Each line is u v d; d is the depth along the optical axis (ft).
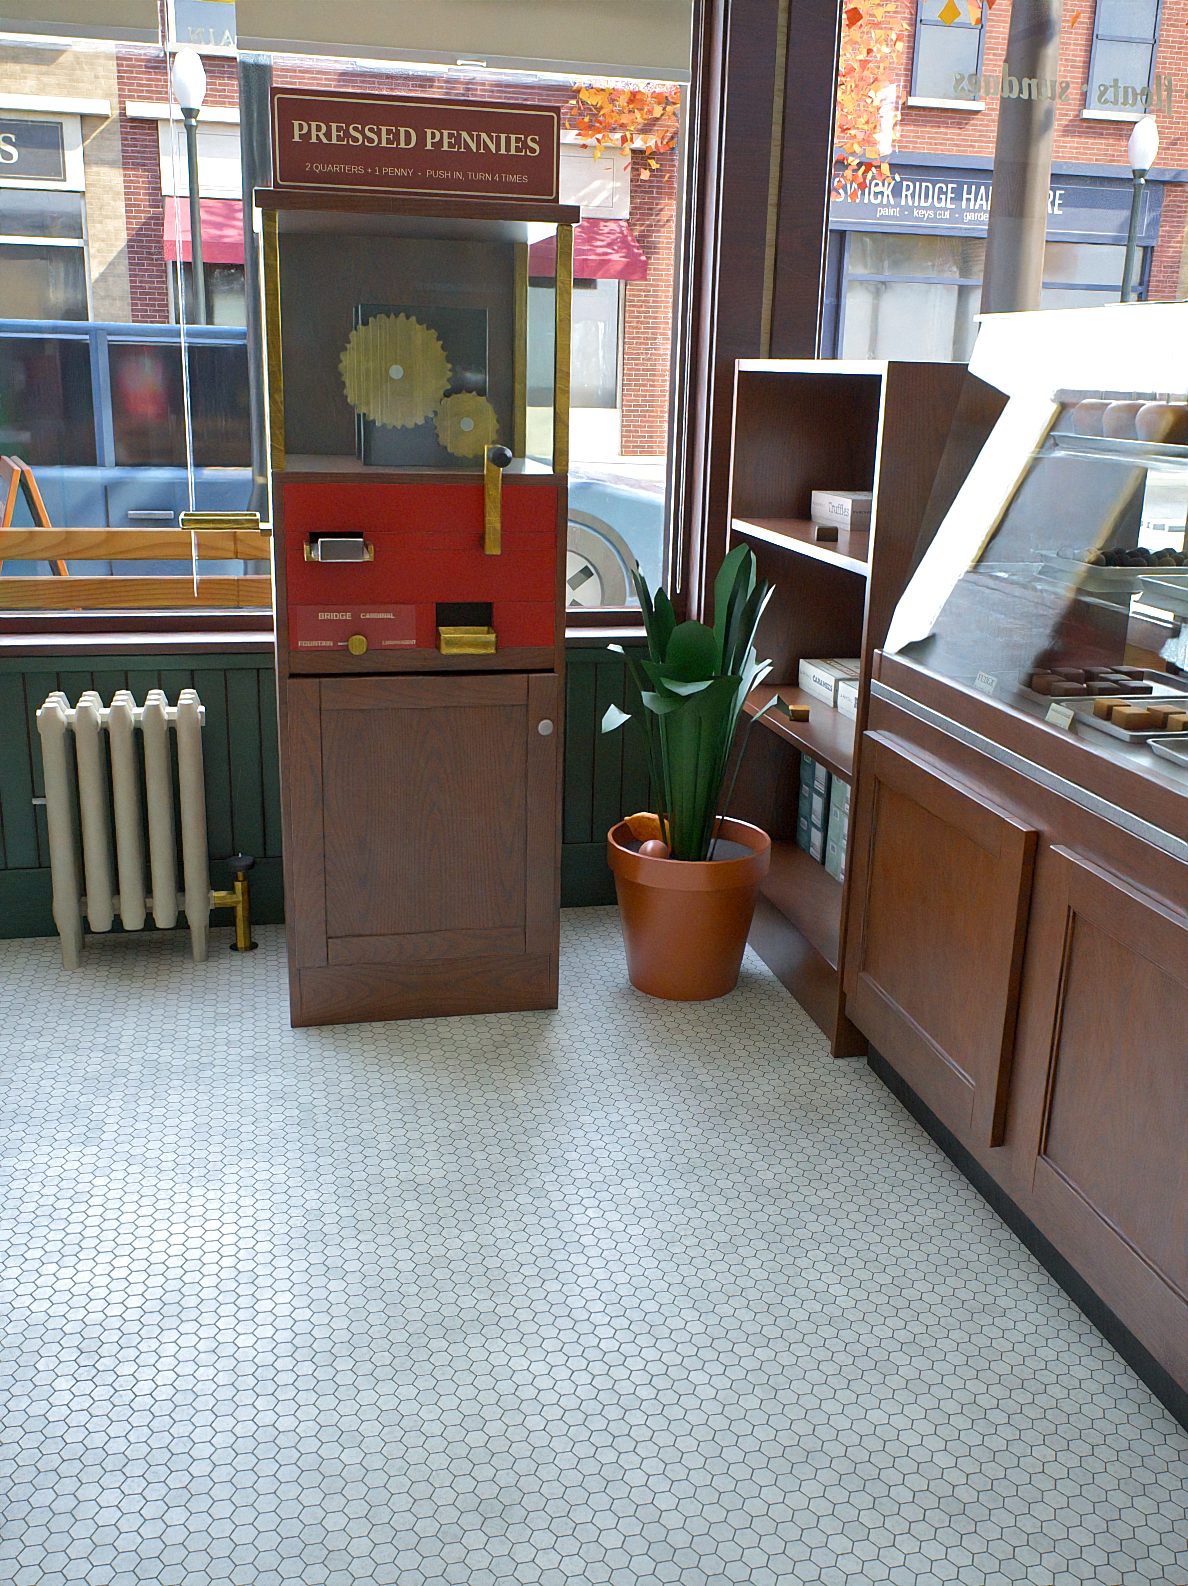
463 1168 7.350
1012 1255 6.752
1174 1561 5.026
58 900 9.411
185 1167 7.288
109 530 10.660
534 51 9.454
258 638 9.872
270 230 7.574
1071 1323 6.277
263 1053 8.504
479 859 8.746
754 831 9.656
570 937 10.356
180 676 9.830
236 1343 6.000
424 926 8.787
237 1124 7.710
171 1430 5.505
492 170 7.807
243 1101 7.950
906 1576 4.932
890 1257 6.710
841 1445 5.525
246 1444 5.445
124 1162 7.318
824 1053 8.701
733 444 10.014
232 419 19.986
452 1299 6.321
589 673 10.463
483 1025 8.943
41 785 9.825
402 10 9.216
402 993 8.929
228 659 9.797
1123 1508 5.256
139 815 9.577
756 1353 6.029
